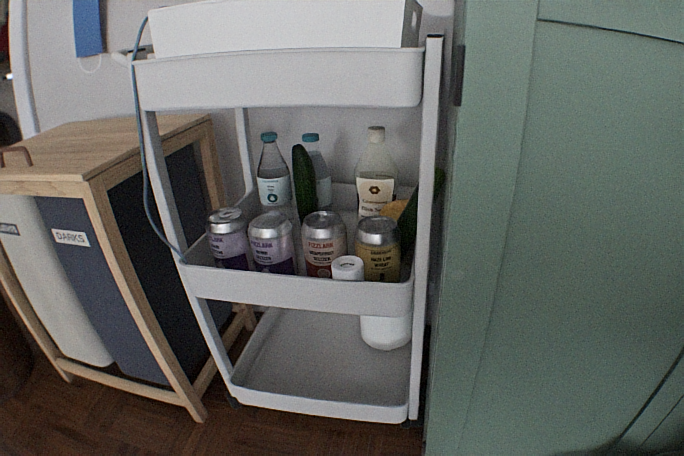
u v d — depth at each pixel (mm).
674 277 371
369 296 541
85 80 777
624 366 444
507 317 408
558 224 348
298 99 407
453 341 420
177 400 699
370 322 860
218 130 841
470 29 262
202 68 391
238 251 582
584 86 284
